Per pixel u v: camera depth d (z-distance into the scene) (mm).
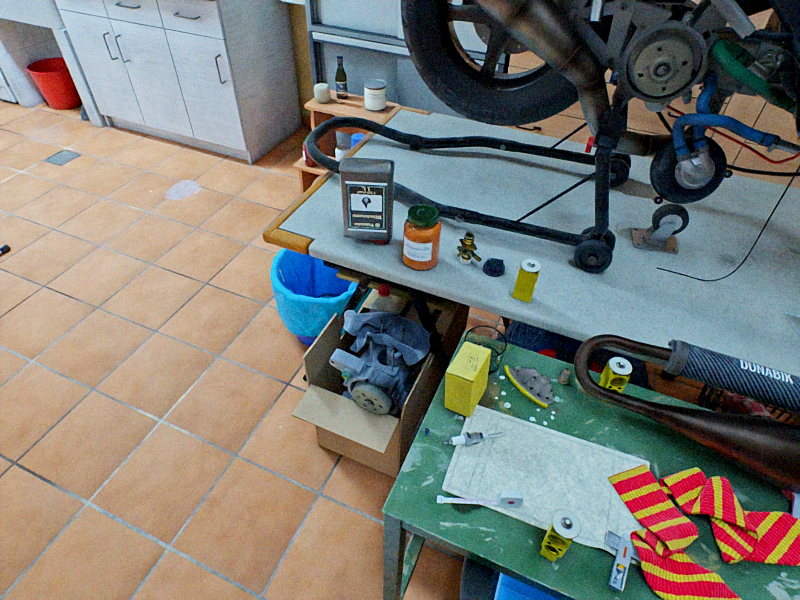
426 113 1692
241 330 1979
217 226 2465
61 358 1857
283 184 2756
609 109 978
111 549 1386
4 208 2532
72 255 2281
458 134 1585
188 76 2646
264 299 2106
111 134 3125
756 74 883
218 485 1524
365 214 1100
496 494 805
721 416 824
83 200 2599
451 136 1574
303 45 2904
